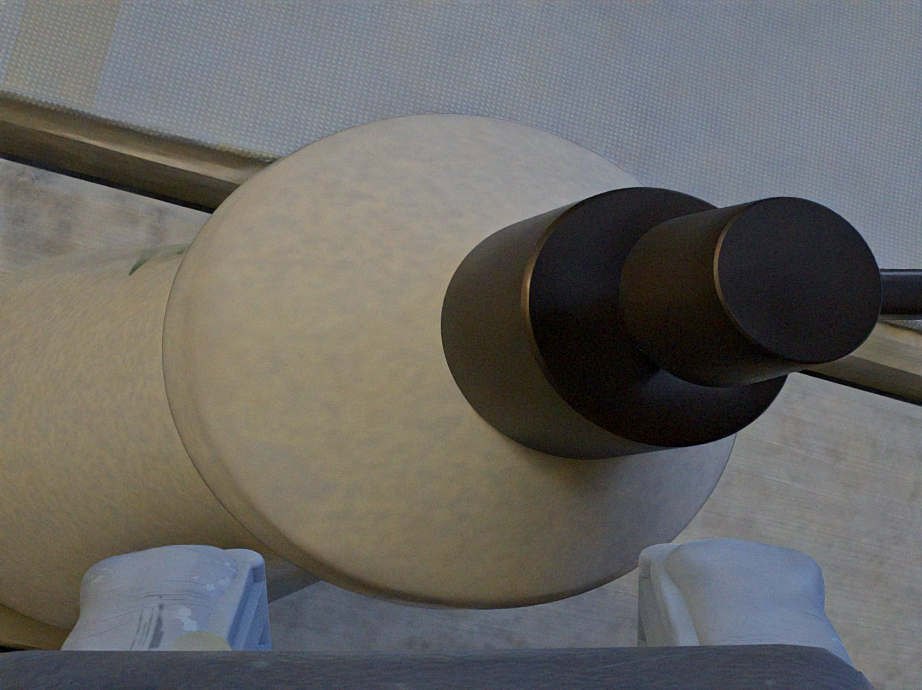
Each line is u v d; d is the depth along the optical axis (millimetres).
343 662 69
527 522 214
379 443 207
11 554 286
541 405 194
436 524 211
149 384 245
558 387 190
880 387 439
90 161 355
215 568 153
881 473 407
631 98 390
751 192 400
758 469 393
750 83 407
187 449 215
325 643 343
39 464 267
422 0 371
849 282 182
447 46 371
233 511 215
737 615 143
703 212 186
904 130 423
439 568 214
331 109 358
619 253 196
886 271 191
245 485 209
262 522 212
